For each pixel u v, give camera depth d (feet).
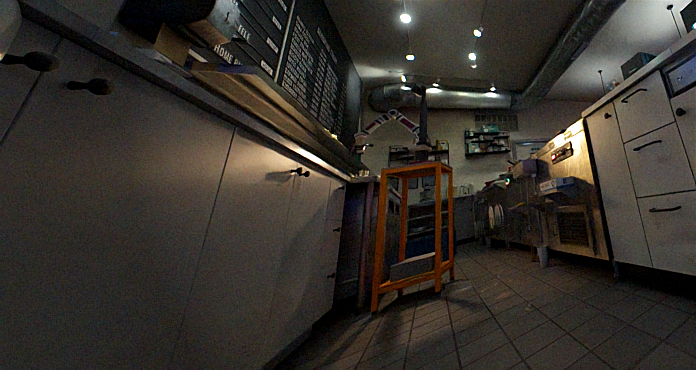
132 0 3.434
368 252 5.798
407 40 12.379
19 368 1.137
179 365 1.864
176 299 1.837
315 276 4.056
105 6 3.279
